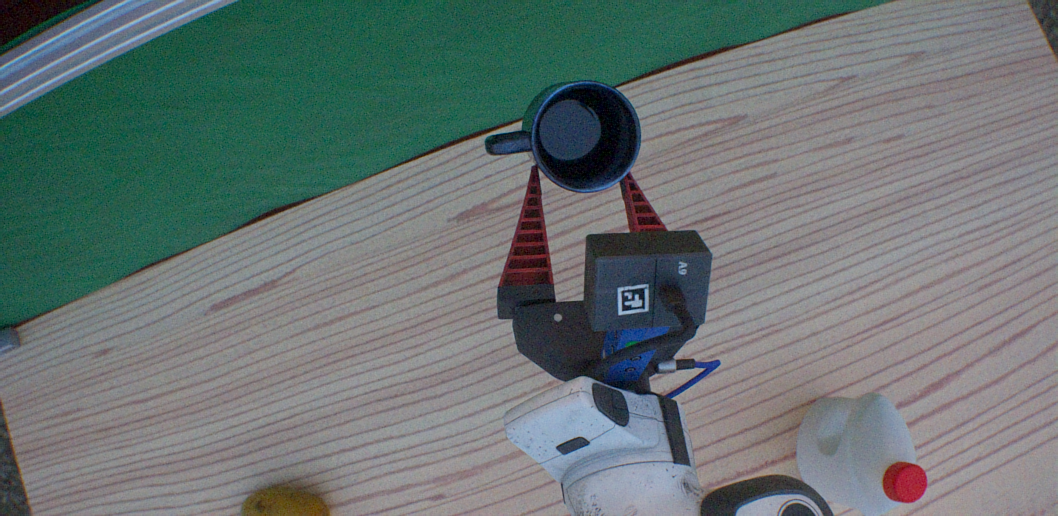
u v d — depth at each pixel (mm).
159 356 1028
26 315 1020
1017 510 995
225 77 677
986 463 1005
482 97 961
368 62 766
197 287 1041
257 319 1035
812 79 1079
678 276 474
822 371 1024
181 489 1004
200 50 619
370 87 819
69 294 1009
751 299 1037
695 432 1015
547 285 619
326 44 700
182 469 1007
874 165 1062
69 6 780
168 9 495
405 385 1023
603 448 523
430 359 1028
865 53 1085
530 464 1010
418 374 1025
